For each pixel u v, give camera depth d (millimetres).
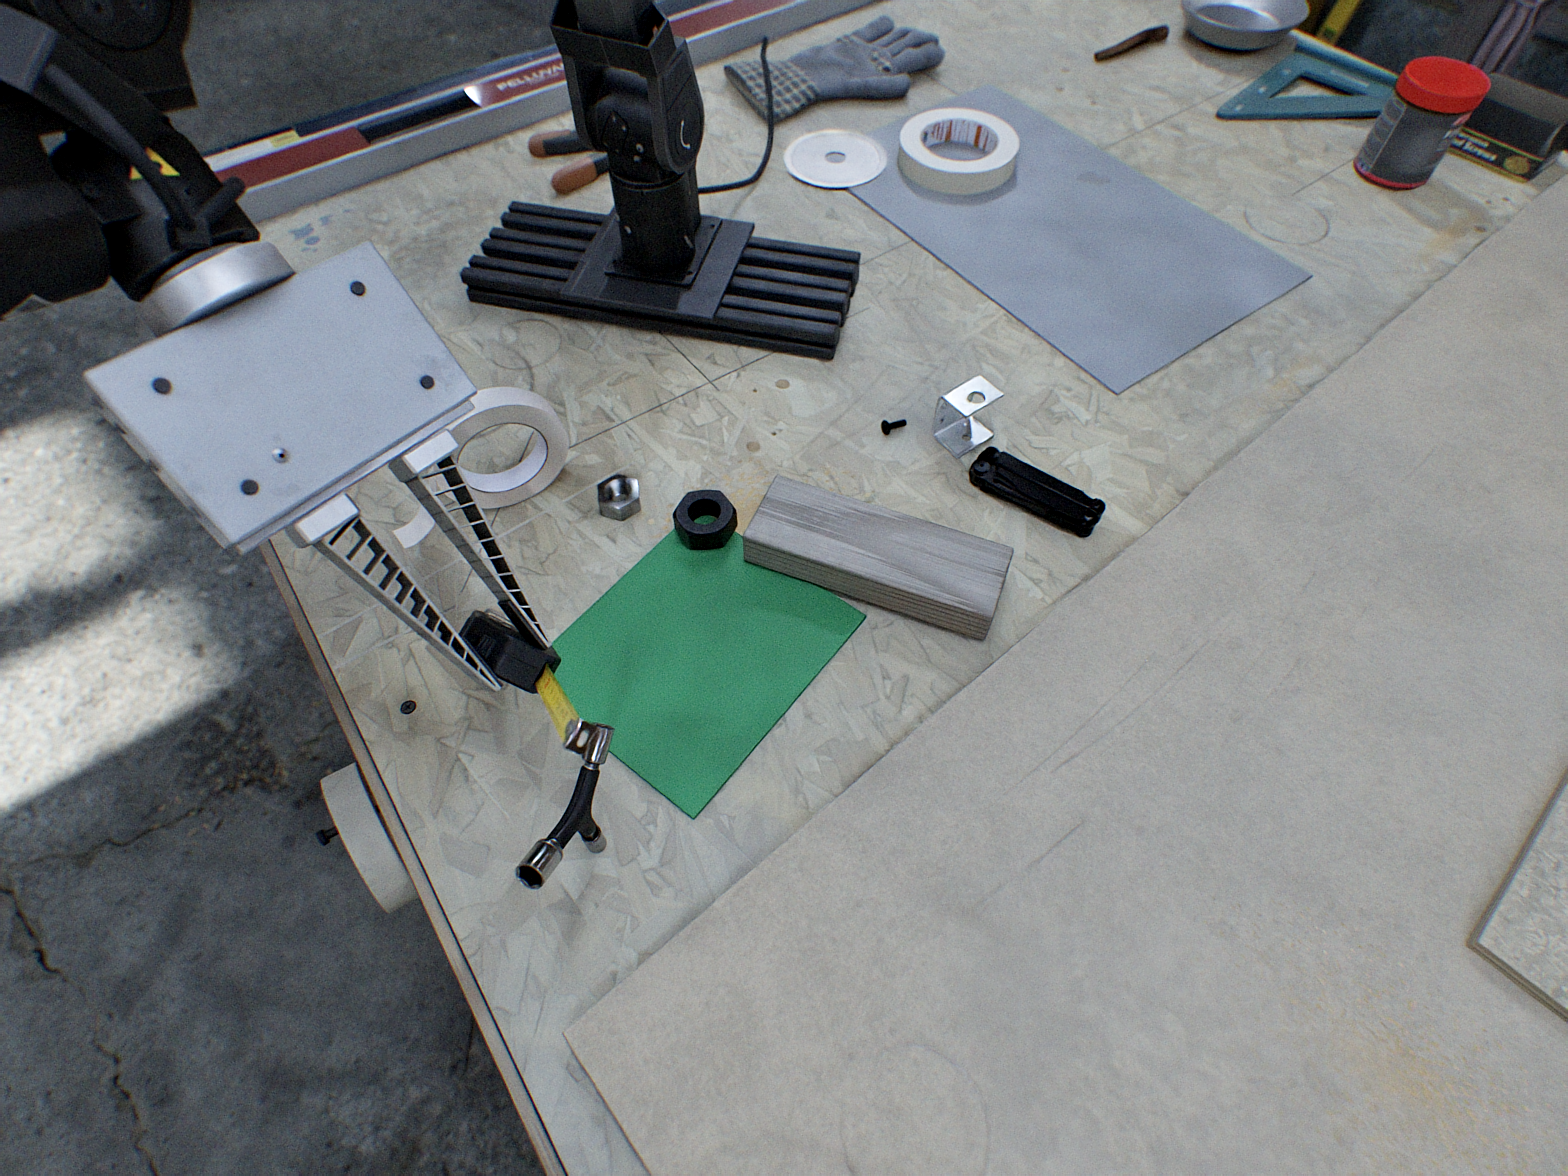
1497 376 715
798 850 498
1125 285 797
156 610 1739
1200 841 500
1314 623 582
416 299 795
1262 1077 434
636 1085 433
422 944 1382
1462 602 591
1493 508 637
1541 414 690
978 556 590
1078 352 747
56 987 1349
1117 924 475
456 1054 1295
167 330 352
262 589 1766
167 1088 1272
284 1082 1276
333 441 383
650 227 709
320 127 1014
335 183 883
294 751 1568
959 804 513
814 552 589
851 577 586
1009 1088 432
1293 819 507
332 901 1420
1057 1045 442
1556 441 674
